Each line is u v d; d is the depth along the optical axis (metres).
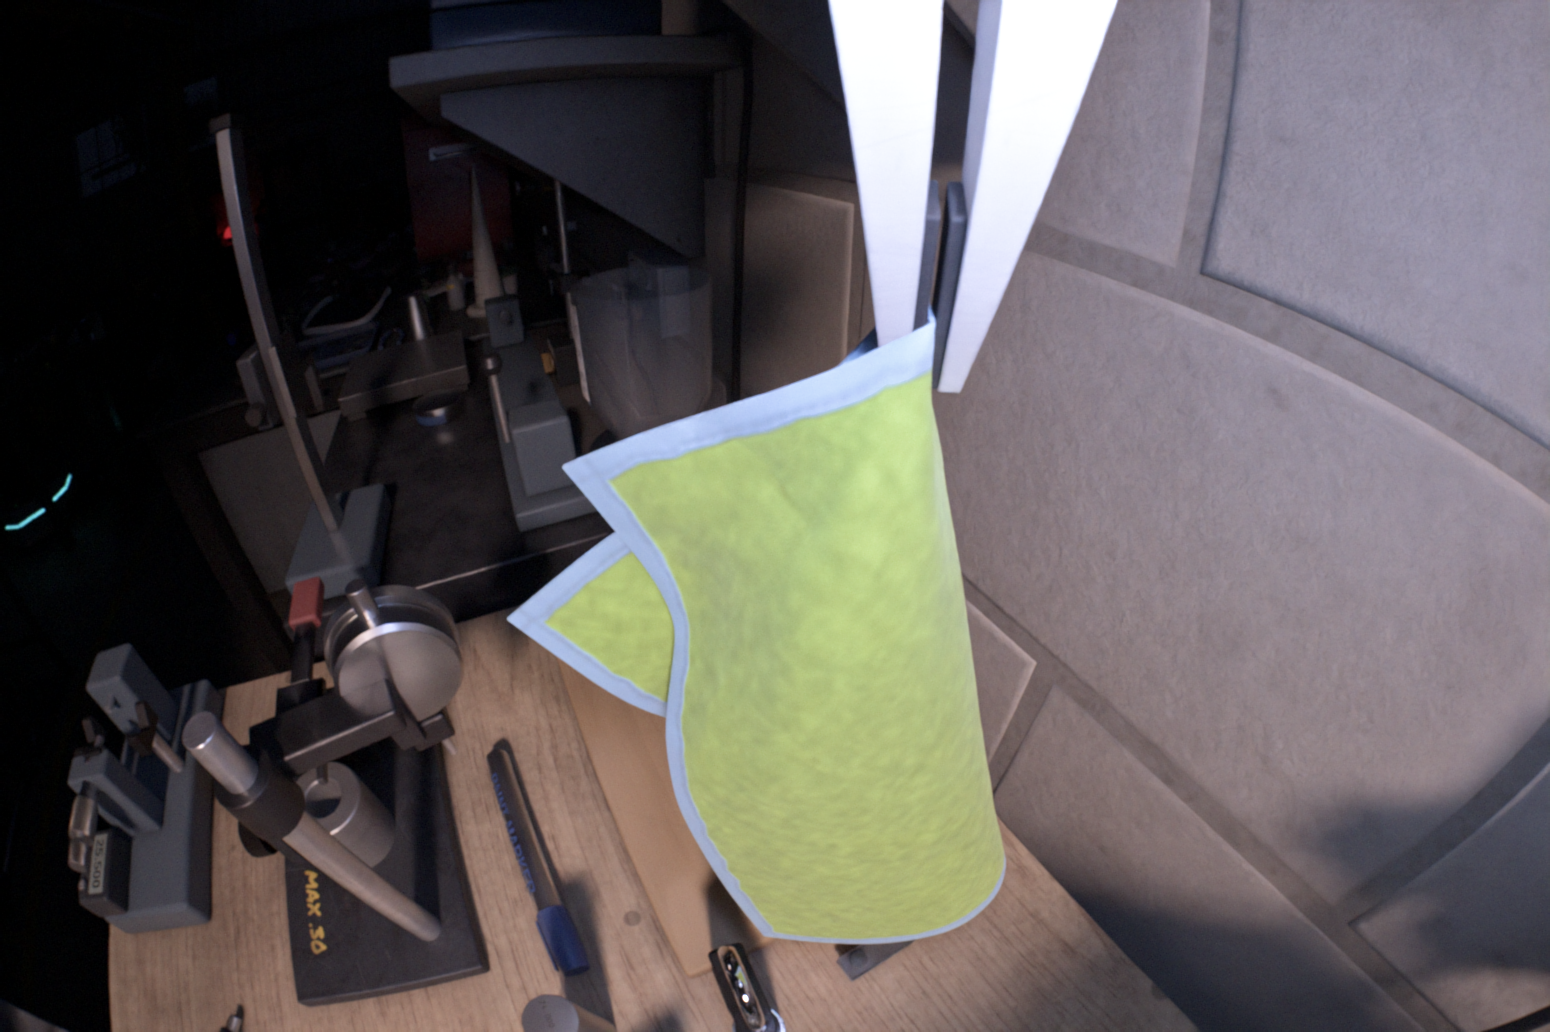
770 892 0.148
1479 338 0.090
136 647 1.190
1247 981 0.174
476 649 0.399
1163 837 0.227
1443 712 0.109
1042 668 0.290
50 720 0.798
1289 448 0.156
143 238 3.607
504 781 0.297
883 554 0.089
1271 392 0.158
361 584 0.174
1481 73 0.061
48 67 1.735
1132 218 0.186
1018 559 0.289
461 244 1.699
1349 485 0.138
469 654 0.394
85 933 0.400
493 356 0.467
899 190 0.059
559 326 0.953
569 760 0.331
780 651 0.101
